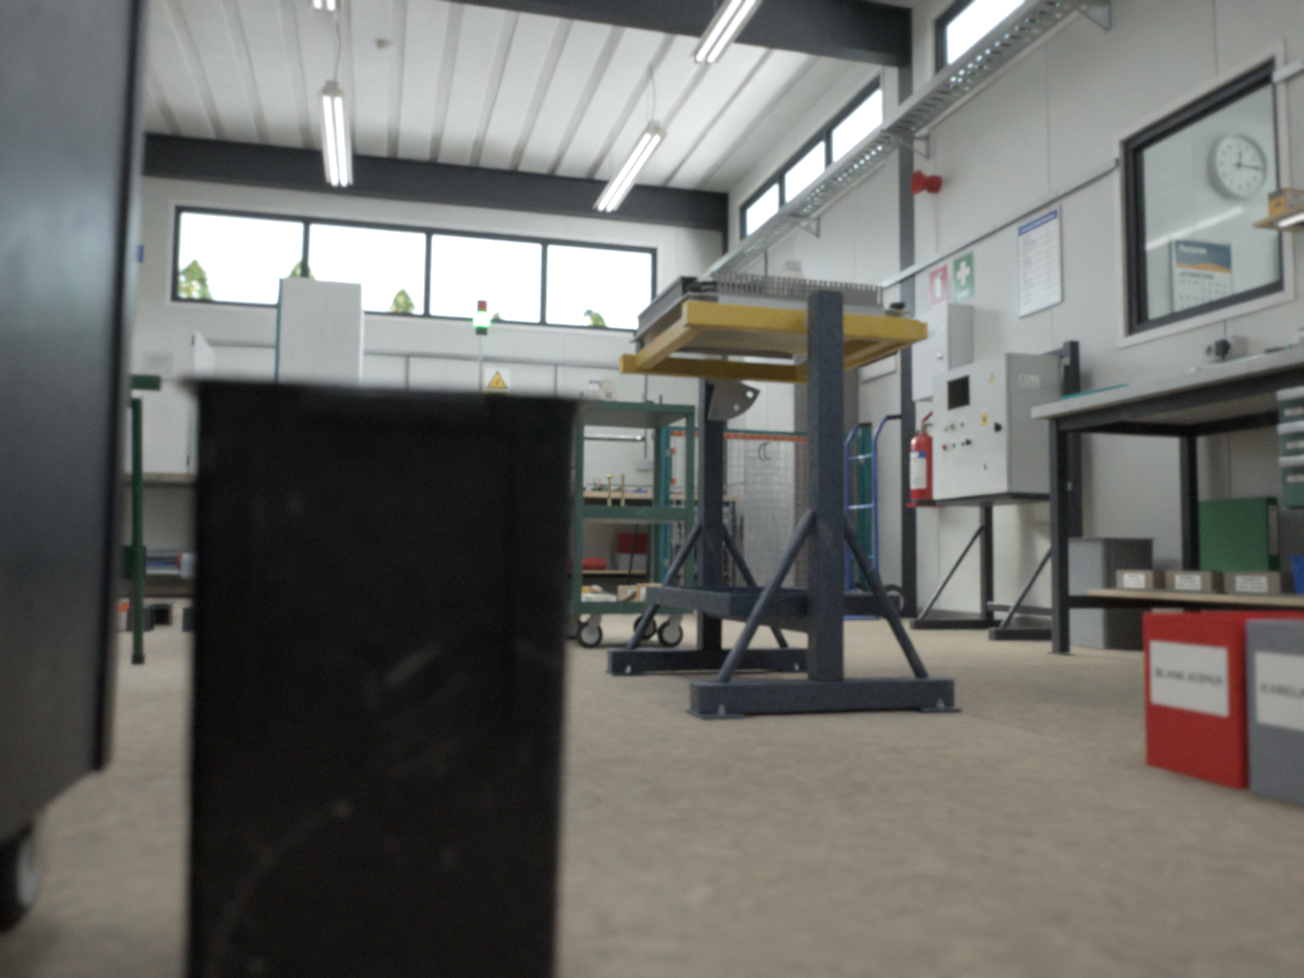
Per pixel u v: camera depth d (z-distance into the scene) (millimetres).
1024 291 4935
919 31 5996
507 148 8297
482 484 643
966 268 5441
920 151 5949
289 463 614
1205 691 1516
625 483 8997
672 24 5743
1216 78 3818
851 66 6852
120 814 1245
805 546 6463
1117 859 1105
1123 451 4259
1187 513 3799
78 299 806
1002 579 5056
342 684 616
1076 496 4392
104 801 1309
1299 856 1119
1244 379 2877
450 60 6895
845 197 6902
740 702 2098
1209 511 3596
